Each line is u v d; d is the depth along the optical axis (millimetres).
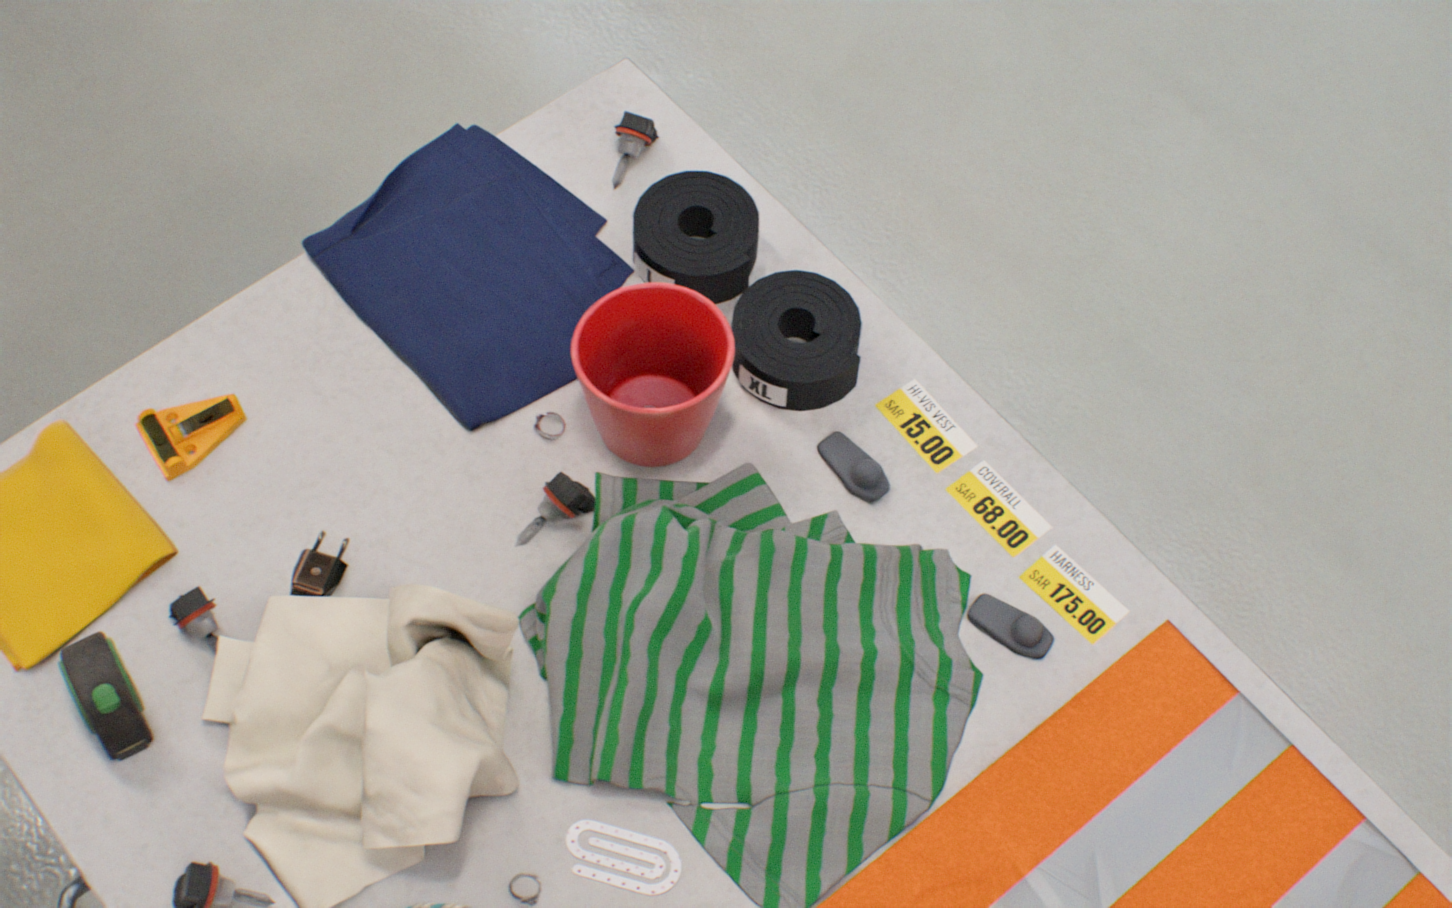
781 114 2666
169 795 1338
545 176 1608
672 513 1419
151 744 1356
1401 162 2679
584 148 1629
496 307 1536
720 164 1627
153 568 1421
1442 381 2503
